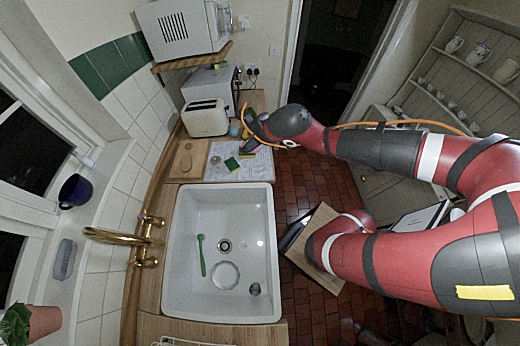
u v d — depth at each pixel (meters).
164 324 0.323
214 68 0.804
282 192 1.593
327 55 2.444
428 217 0.214
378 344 0.568
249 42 0.802
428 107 0.835
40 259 0.164
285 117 0.300
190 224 0.672
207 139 0.764
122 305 0.296
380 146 0.209
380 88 1.059
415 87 0.916
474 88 0.420
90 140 0.377
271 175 0.664
